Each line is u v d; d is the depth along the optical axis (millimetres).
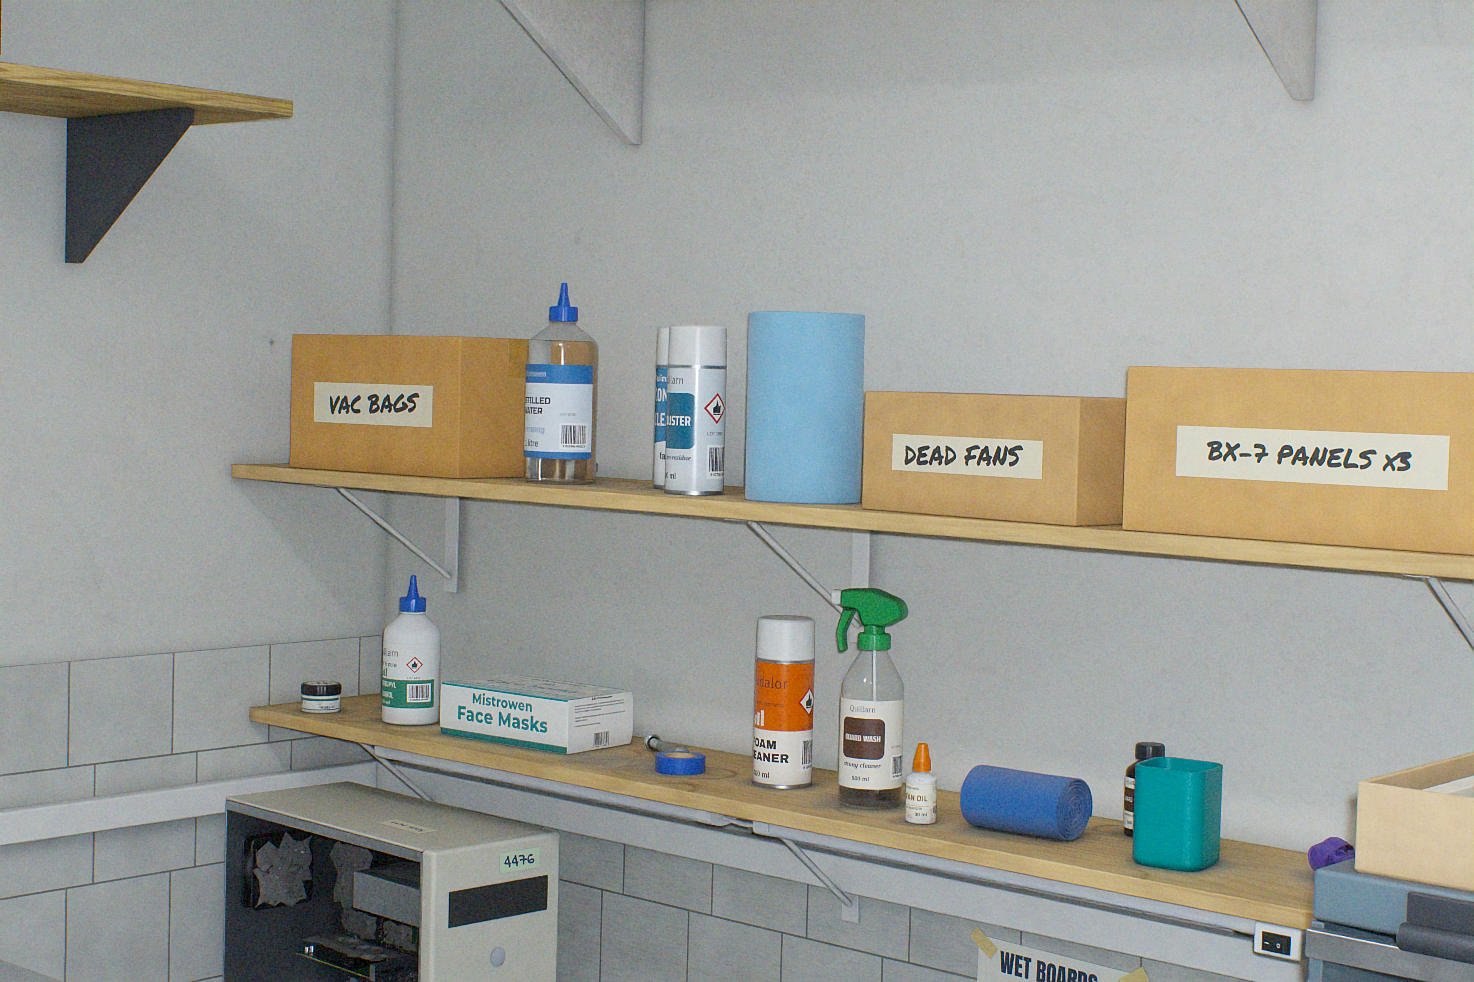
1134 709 2374
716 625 2764
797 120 2665
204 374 2939
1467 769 1634
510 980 2696
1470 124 2122
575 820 2882
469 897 2644
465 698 2797
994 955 2484
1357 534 1939
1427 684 2159
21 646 2763
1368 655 2198
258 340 2999
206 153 2924
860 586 2596
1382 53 2178
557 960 2945
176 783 2927
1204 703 2319
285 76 3010
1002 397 2180
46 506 2779
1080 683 2418
